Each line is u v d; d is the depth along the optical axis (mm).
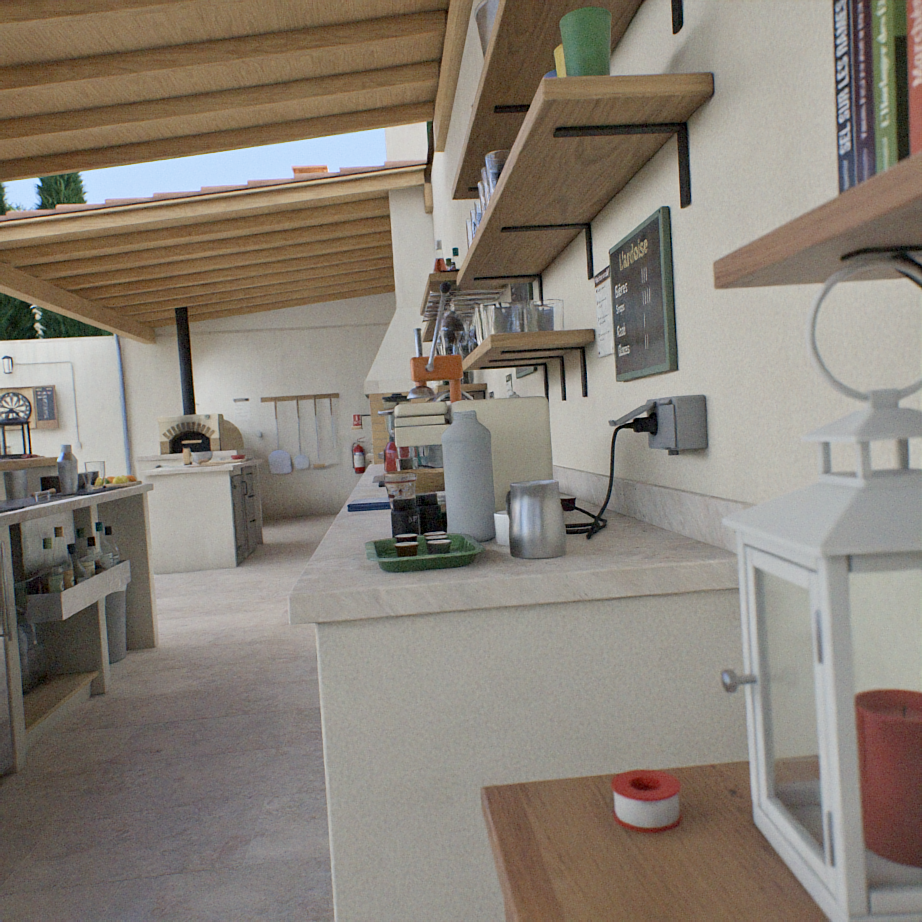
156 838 2373
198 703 3566
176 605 5786
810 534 471
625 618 1109
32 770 2952
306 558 7611
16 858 2323
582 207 1720
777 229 536
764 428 1072
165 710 3504
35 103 4438
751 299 1085
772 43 991
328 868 2141
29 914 2039
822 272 595
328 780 1082
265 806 2524
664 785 616
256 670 4012
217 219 7143
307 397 11638
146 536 4581
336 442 11715
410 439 1510
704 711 1123
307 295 10891
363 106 5220
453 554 1150
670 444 1278
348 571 1199
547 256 2200
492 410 1522
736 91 1093
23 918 2024
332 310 11649
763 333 1058
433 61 4759
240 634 4784
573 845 586
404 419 1512
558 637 1102
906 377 777
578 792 668
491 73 1664
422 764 1092
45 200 13728
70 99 4458
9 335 13896
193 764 2894
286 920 1928
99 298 9482
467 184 2403
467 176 2327
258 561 7625
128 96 4534
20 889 2157
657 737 1119
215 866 2193
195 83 4516
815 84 902
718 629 1121
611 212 1696
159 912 2001
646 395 1546
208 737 3147
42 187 13886
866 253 516
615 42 1567
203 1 3560
